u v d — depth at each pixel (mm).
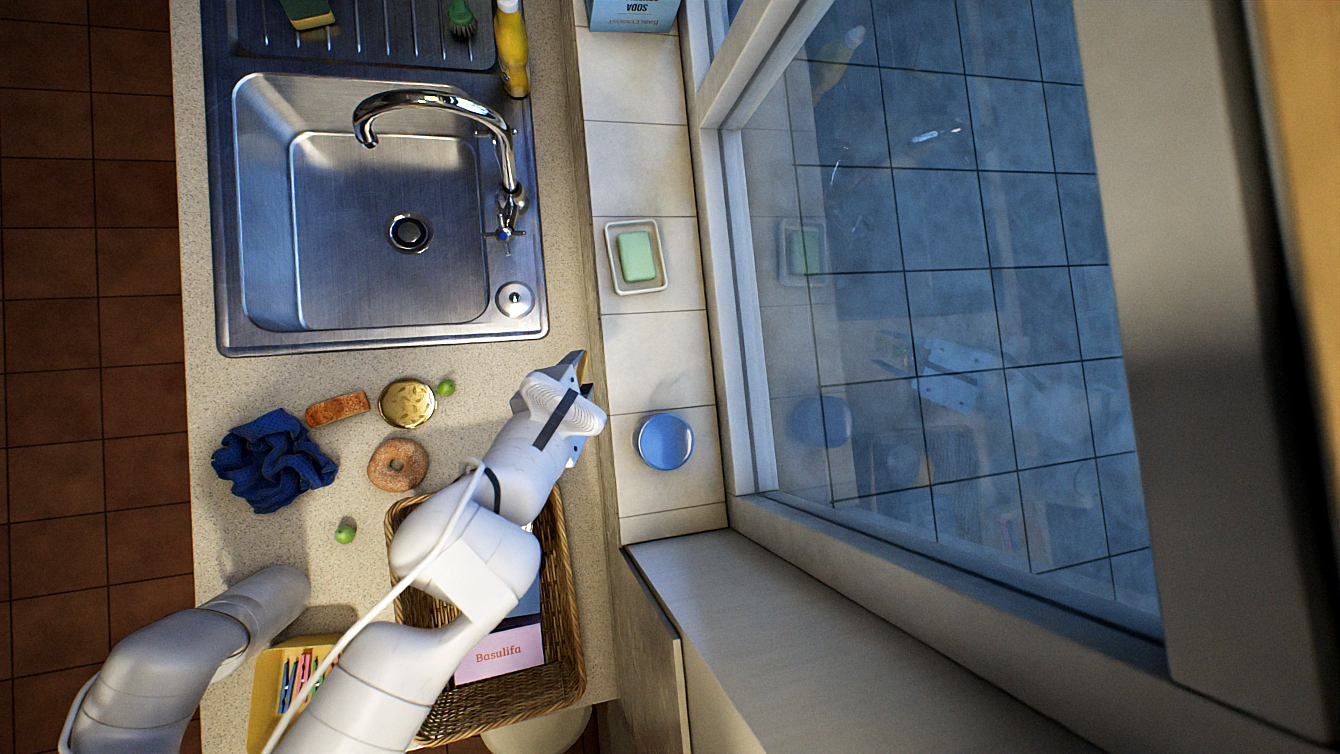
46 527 1473
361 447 901
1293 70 94
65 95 1564
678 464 779
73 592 1477
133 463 1536
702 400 860
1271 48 96
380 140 1105
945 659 404
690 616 528
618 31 871
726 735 394
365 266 1078
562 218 1025
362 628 377
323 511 878
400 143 1115
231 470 835
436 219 1122
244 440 850
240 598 713
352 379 906
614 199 848
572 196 1033
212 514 838
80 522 1493
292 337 885
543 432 521
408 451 894
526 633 870
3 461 1460
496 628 875
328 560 875
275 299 965
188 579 1548
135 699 539
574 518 985
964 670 386
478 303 1131
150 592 1522
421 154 1125
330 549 877
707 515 847
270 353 873
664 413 780
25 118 1534
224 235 871
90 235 1552
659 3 825
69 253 1536
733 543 768
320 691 350
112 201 1573
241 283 872
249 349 866
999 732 317
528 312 986
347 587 879
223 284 864
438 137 1135
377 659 353
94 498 1506
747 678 404
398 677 353
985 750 303
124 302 1561
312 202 1062
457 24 973
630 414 827
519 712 827
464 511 409
